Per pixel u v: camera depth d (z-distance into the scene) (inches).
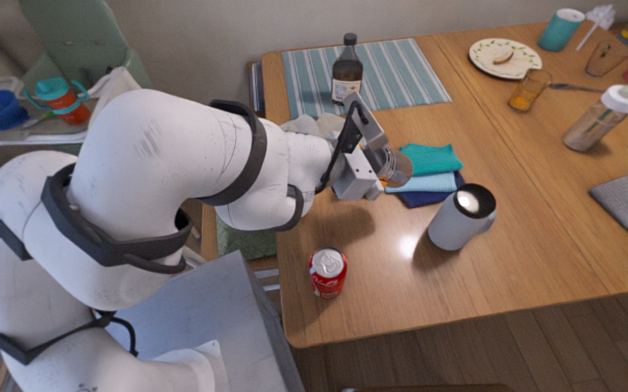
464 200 18.93
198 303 23.21
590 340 45.61
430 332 46.77
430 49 38.33
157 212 7.79
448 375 43.53
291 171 14.98
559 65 35.81
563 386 42.46
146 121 7.01
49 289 11.54
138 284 8.07
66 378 11.10
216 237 37.51
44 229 7.82
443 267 22.37
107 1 46.47
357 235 24.00
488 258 22.68
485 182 26.58
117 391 11.19
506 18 58.87
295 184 15.22
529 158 27.98
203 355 18.63
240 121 10.30
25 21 47.08
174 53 54.87
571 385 42.51
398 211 25.15
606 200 24.53
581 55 36.83
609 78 34.23
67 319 12.58
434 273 22.13
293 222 14.39
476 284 21.61
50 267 7.78
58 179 7.40
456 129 30.31
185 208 60.61
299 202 14.49
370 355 45.20
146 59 55.03
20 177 8.66
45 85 29.39
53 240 7.62
